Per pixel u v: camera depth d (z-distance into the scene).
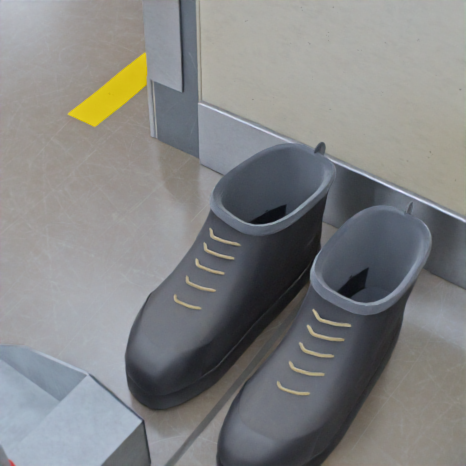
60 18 1.335
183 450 0.833
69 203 1.058
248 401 0.789
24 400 0.865
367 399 0.873
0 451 0.620
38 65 1.250
